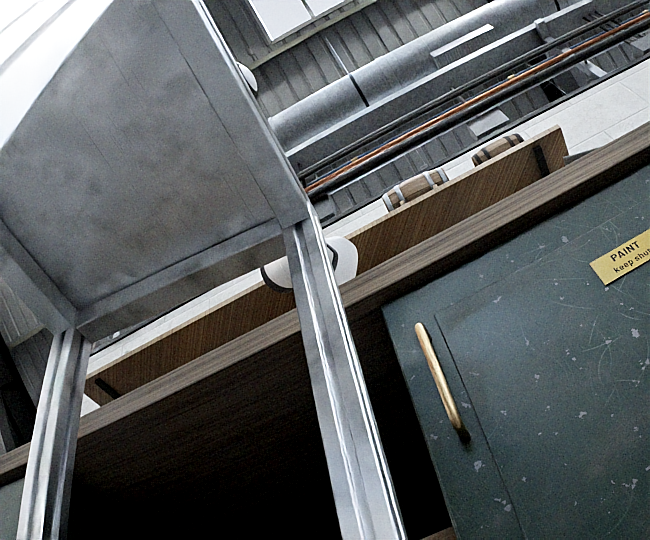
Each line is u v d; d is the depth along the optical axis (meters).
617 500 0.498
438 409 0.689
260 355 0.892
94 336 0.774
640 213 0.718
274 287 1.365
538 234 0.795
